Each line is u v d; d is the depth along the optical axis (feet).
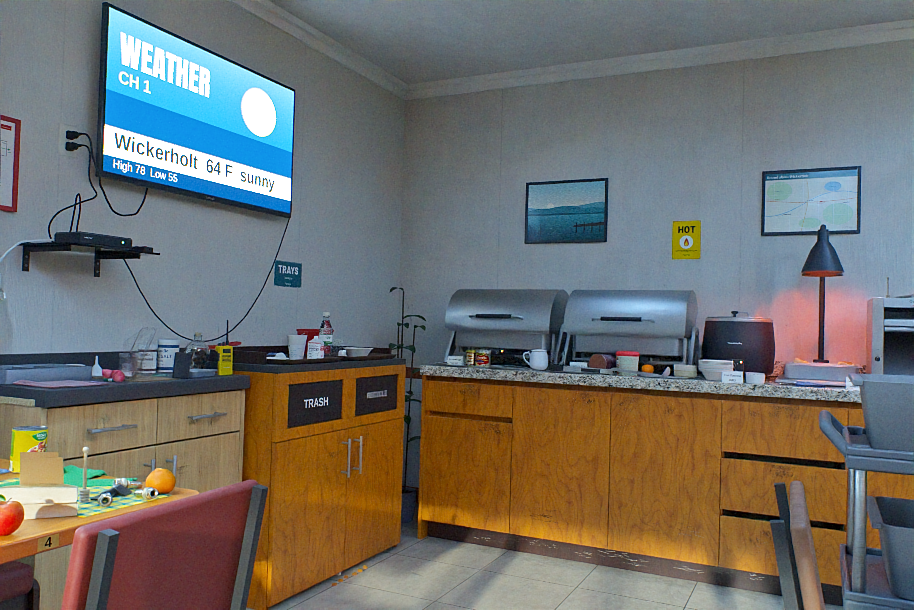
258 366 9.715
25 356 8.358
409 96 15.832
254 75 11.342
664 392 11.384
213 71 10.582
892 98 12.009
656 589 10.778
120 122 9.199
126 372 8.755
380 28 12.791
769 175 12.738
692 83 13.371
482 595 10.341
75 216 8.970
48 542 4.293
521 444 12.188
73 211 8.612
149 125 9.594
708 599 10.437
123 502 5.025
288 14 12.229
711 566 11.076
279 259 12.349
